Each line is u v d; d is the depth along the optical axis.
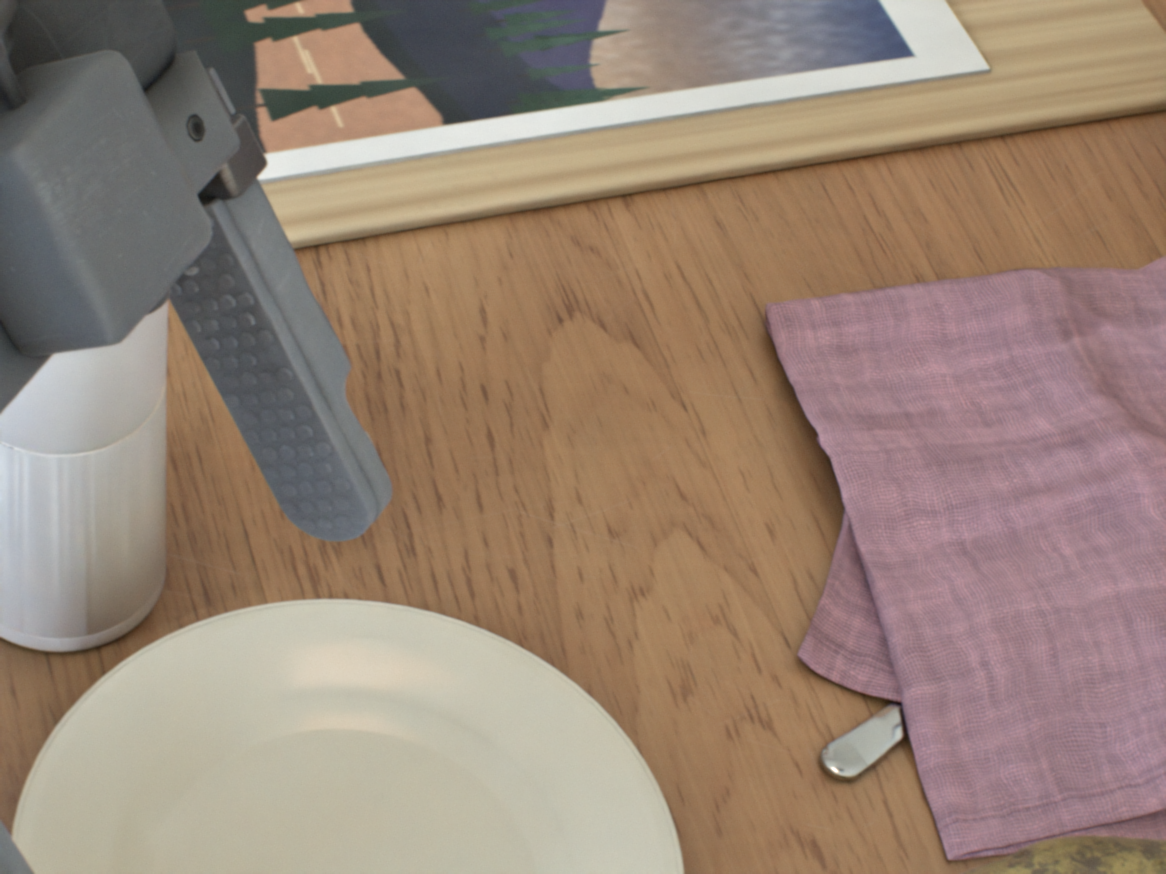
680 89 0.933
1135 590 0.800
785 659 0.792
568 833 0.729
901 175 0.932
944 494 0.823
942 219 0.921
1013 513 0.821
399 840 0.725
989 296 0.880
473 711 0.749
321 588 0.786
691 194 0.912
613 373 0.855
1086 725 0.782
